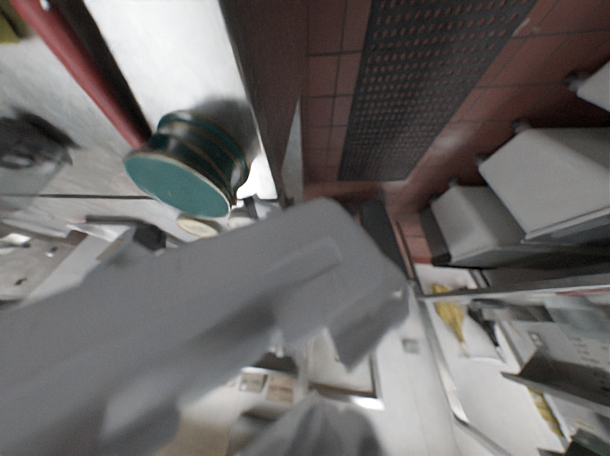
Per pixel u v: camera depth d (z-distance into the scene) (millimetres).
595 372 870
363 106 828
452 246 1067
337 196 1509
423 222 1538
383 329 64
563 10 531
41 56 118
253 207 124
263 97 175
